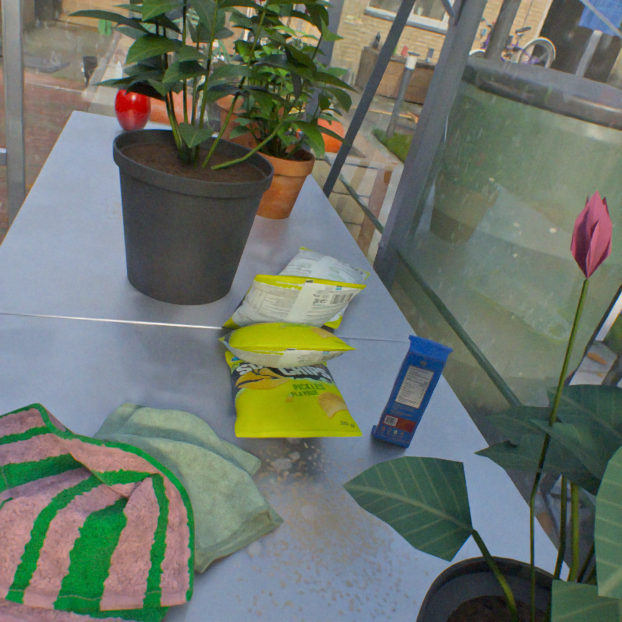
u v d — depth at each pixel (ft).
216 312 2.196
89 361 1.780
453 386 3.662
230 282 2.287
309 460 1.627
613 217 3.085
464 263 3.324
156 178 1.855
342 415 1.612
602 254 0.623
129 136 2.151
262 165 2.262
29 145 11.133
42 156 10.804
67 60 18.723
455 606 0.972
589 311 3.422
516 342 3.423
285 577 1.293
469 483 1.695
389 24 28.170
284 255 2.788
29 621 1.063
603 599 0.592
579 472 0.735
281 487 1.517
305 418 1.565
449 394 2.075
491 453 0.837
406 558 1.412
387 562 1.390
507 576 1.035
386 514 0.767
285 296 1.712
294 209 3.380
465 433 1.899
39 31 22.141
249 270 2.564
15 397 1.579
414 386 1.625
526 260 3.167
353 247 3.079
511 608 0.823
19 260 2.196
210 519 1.343
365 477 0.838
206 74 1.730
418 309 3.610
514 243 3.134
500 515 1.612
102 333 1.918
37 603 1.079
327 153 8.180
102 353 1.828
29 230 2.420
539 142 2.969
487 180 3.141
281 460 1.602
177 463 1.384
